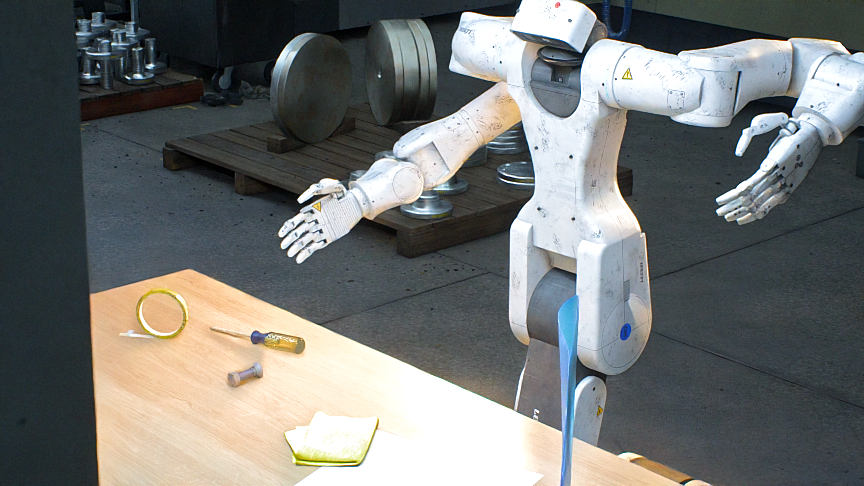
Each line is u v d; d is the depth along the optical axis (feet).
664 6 25.736
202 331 9.141
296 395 8.315
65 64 1.700
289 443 7.720
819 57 7.394
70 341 1.791
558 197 8.548
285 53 21.150
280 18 26.201
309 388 8.402
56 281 1.759
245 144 21.666
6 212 1.695
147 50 25.624
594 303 8.525
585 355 8.686
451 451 7.716
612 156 8.520
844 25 23.359
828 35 23.592
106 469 7.482
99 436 7.816
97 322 9.247
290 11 26.308
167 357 8.770
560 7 8.080
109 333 9.089
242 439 7.808
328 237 9.368
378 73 22.685
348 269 17.991
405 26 22.325
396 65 21.935
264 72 26.507
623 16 26.540
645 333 8.904
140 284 9.862
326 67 21.658
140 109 24.774
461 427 7.978
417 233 18.366
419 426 7.981
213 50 25.577
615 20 26.686
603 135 8.334
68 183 1.738
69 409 1.813
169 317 9.340
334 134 22.100
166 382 8.447
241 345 8.950
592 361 8.677
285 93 21.049
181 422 7.981
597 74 8.062
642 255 8.702
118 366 8.641
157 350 8.862
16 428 1.771
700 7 25.210
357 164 20.811
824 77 7.335
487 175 20.426
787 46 8.283
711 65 7.793
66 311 1.777
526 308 8.903
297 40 21.278
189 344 8.952
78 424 1.827
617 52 8.031
